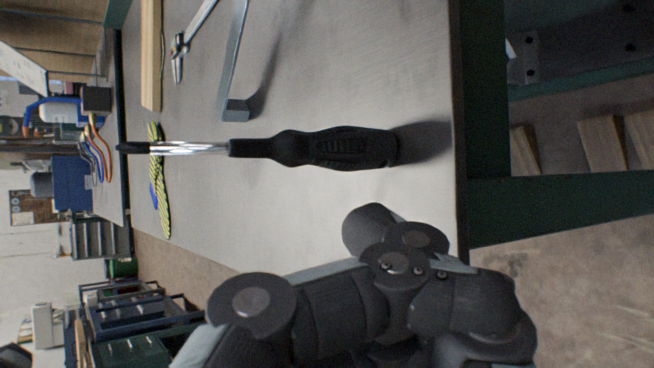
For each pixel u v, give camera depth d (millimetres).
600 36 727
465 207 230
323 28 325
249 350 95
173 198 770
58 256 6091
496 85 397
